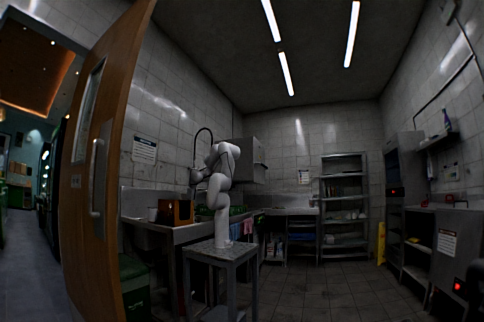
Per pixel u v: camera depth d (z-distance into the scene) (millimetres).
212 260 912
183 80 2181
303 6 1486
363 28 1560
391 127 2568
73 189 654
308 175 3460
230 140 2659
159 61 1752
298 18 1653
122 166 1335
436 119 1218
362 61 2122
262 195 3754
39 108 3506
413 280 1311
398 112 2219
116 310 433
